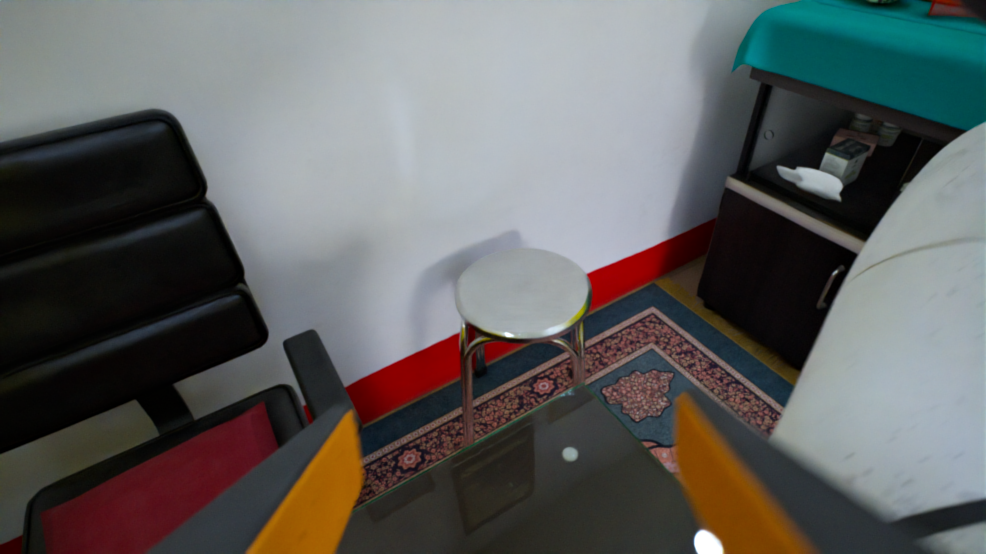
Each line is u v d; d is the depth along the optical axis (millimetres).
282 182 1011
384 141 1077
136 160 748
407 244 1252
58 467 1088
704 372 1599
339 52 938
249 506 75
